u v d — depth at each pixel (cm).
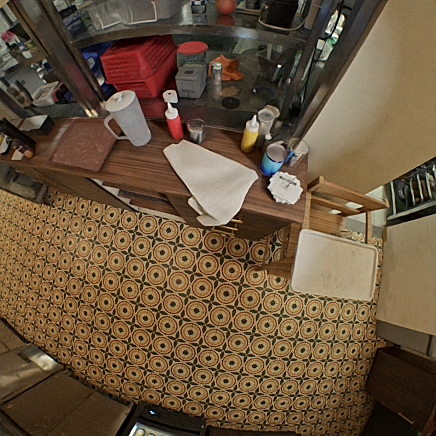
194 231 146.8
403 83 25.9
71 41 43.4
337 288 61.8
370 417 88.6
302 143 56.5
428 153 40.0
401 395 61.7
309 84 106.5
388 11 13.3
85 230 147.0
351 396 102.3
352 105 40.7
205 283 136.4
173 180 64.5
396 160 51.9
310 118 56.1
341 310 127.8
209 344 123.6
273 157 54.6
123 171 65.9
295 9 32.8
